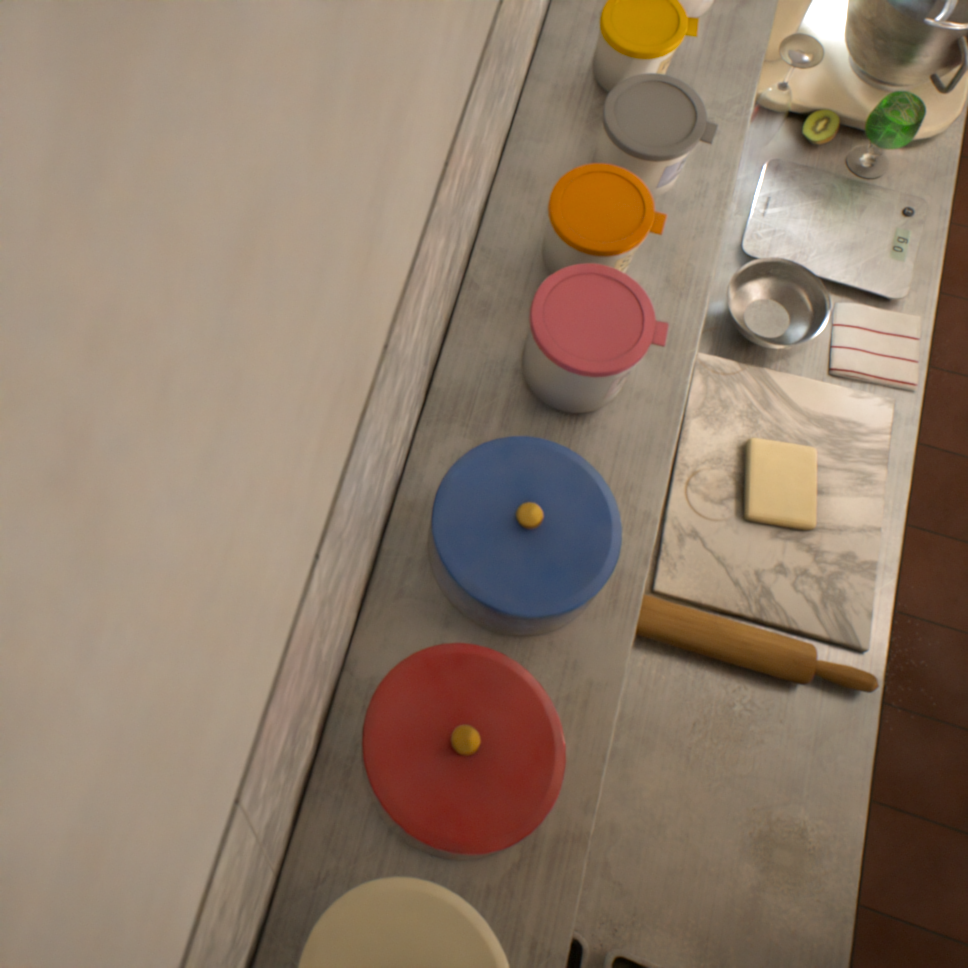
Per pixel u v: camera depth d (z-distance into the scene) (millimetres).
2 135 188
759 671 1807
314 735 1216
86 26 207
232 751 660
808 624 1842
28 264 211
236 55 299
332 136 449
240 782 734
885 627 1852
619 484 1409
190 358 337
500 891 1243
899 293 2048
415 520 1401
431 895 1161
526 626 1304
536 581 1276
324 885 1251
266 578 603
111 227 246
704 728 1802
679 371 1463
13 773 286
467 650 1252
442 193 922
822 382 1997
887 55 2070
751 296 2071
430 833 1183
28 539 250
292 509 626
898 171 2168
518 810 1188
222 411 397
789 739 1793
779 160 2161
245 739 702
